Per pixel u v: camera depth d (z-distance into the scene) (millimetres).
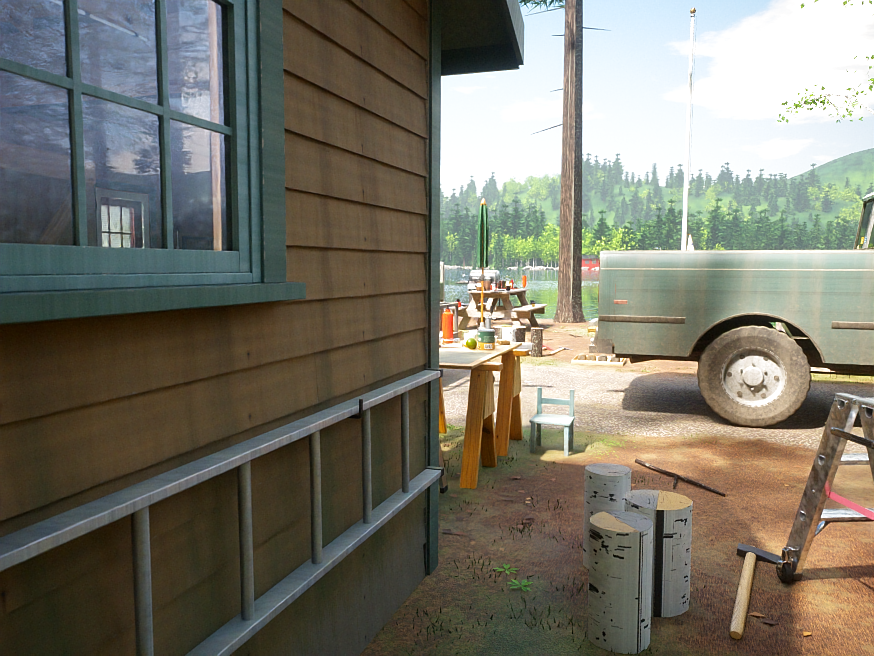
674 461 4411
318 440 1811
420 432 2664
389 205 2317
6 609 1051
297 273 1796
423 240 2631
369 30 2153
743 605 2495
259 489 1676
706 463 4373
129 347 1267
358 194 2102
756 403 5335
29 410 1074
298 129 1771
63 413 1144
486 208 12332
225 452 1485
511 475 4091
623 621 2223
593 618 2282
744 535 3214
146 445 1311
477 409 3936
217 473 1394
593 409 5981
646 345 5536
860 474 4177
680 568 2466
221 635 1482
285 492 1780
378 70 2224
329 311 1968
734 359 5385
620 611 2223
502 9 2720
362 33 2104
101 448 1213
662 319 5460
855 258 5024
